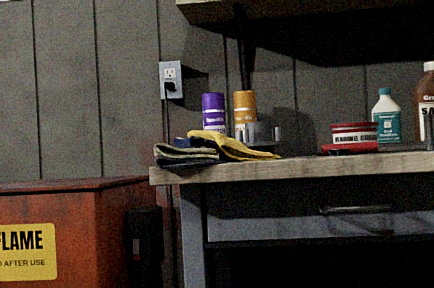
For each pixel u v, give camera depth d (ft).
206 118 5.244
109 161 5.773
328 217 3.651
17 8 5.919
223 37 5.630
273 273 5.544
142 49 5.737
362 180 3.624
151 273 4.933
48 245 3.753
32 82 5.890
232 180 3.551
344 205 3.638
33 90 5.888
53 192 3.759
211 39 5.645
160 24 5.716
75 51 5.831
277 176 3.514
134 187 4.549
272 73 5.562
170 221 5.701
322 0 5.028
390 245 5.399
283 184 3.691
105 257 3.752
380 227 3.607
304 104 5.518
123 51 5.764
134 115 5.743
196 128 5.657
